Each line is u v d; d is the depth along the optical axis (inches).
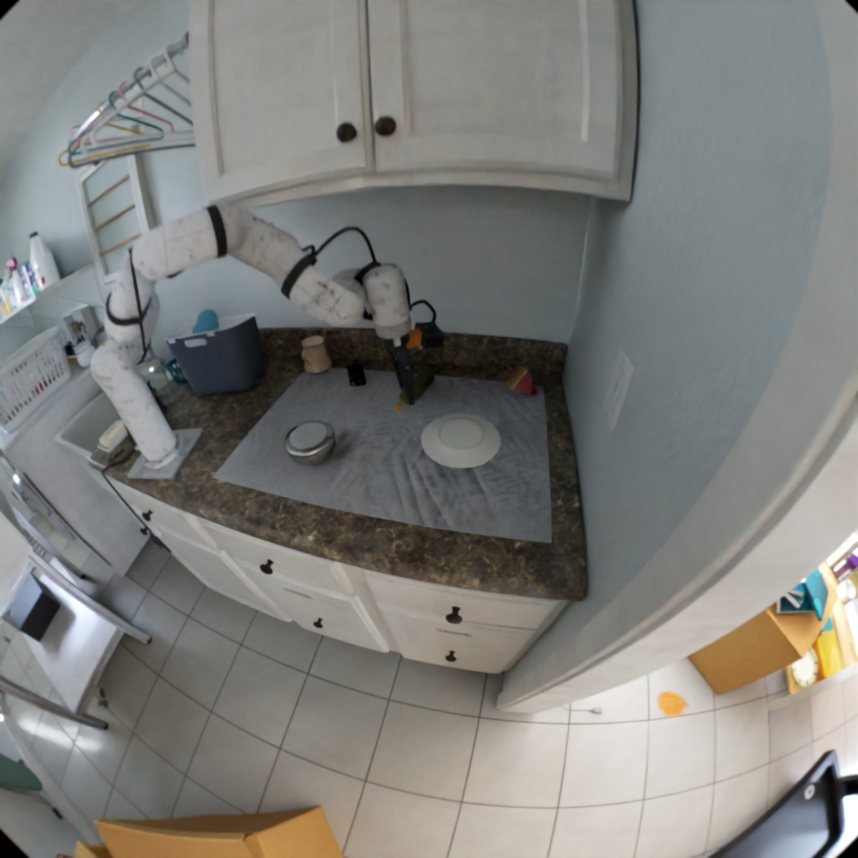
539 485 23.97
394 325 24.97
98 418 42.11
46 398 33.93
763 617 25.02
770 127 3.53
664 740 28.10
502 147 14.12
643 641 10.26
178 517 25.92
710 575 6.99
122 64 14.85
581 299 28.51
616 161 13.11
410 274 32.51
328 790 27.07
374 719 36.17
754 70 2.85
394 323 24.75
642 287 14.52
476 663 34.19
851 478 3.64
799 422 4.33
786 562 5.75
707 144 6.69
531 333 33.79
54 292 43.87
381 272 22.44
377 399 33.03
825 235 2.92
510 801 25.81
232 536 24.06
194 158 26.09
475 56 11.01
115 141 10.99
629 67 9.51
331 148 15.49
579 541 20.12
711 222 7.78
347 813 24.52
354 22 9.86
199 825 12.89
